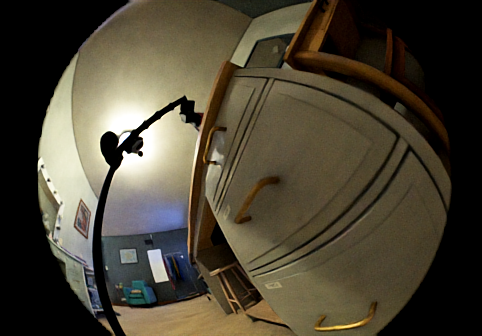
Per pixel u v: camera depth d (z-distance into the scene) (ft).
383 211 0.169
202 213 1.525
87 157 2.488
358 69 0.392
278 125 0.467
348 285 0.191
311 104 0.343
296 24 1.341
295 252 0.428
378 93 0.774
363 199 0.234
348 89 0.223
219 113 0.922
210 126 0.998
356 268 0.195
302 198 0.403
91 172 3.023
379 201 0.186
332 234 0.310
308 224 0.385
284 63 2.184
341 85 0.238
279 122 0.461
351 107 0.231
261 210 0.577
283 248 0.475
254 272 0.662
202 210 1.485
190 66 3.649
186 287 6.955
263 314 0.948
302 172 0.400
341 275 0.232
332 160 0.309
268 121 0.508
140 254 7.132
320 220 0.348
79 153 1.899
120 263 4.894
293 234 0.437
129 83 2.471
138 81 2.717
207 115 0.912
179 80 3.888
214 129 0.757
